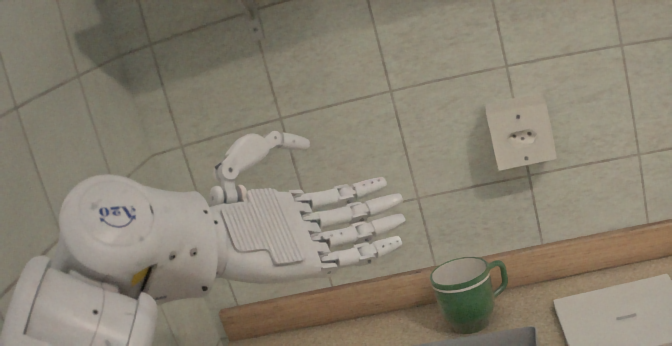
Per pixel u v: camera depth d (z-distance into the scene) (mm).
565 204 1005
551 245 1019
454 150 971
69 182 744
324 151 970
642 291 933
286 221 577
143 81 919
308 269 575
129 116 911
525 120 900
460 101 942
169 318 941
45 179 696
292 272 565
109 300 431
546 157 921
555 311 961
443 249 1033
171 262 479
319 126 954
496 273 1033
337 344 1007
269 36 899
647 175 987
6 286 602
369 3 884
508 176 987
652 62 918
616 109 947
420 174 985
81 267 440
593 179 989
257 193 575
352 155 973
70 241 426
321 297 1048
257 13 883
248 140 573
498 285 1041
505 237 1026
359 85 931
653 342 827
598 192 998
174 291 511
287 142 602
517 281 1039
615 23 896
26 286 391
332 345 1007
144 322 429
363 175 985
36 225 669
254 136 577
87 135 796
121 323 425
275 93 933
